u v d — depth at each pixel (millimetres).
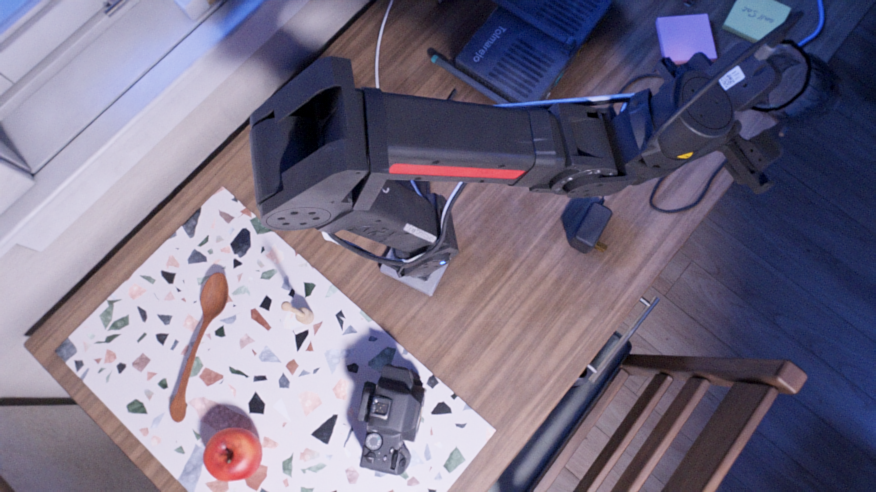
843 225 1579
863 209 1590
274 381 761
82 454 891
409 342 773
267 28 762
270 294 790
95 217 764
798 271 1549
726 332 1511
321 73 390
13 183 607
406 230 577
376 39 891
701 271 1553
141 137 712
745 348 1500
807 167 1623
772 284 1541
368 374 761
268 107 428
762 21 876
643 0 901
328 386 758
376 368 763
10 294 735
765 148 552
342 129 388
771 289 1538
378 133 386
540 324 777
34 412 889
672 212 810
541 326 776
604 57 877
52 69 660
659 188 823
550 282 791
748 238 1574
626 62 874
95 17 670
